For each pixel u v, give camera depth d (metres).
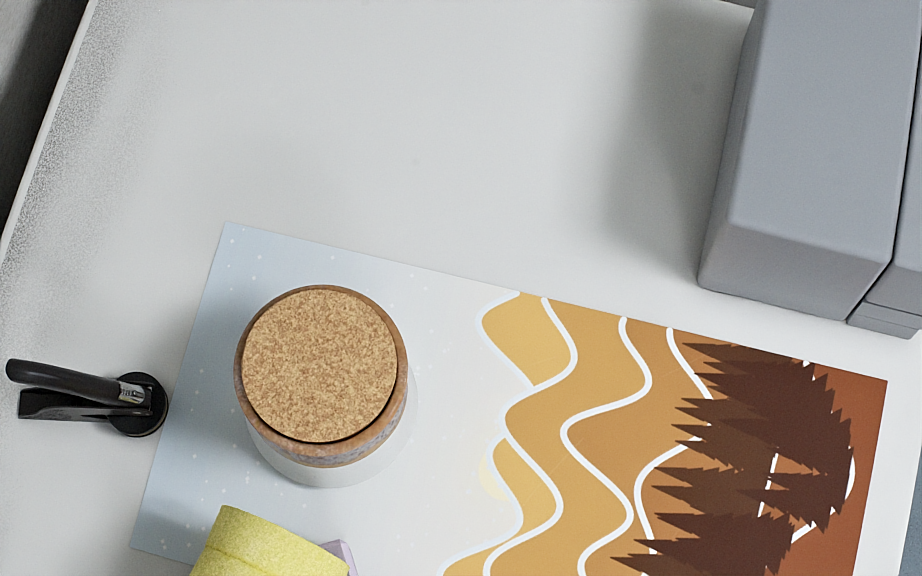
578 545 0.993
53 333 1.033
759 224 0.926
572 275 1.051
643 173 1.074
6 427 1.012
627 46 1.105
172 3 1.112
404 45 1.103
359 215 1.062
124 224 1.058
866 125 0.947
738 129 0.970
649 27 1.110
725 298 1.047
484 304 1.043
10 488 0.999
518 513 0.999
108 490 1.000
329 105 1.087
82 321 1.036
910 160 0.941
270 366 0.921
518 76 1.096
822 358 1.035
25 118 1.255
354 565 0.963
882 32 0.968
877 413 1.023
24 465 1.004
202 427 1.014
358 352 0.925
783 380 1.029
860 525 0.999
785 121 0.946
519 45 1.104
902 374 1.032
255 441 0.991
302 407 0.914
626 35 1.108
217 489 1.001
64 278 1.045
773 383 1.028
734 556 0.992
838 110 0.950
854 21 0.970
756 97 0.951
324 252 1.052
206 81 1.092
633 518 0.999
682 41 1.107
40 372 0.928
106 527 0.993
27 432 1.011
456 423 1.017
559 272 1.051
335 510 0.998
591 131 1.084
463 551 0.991
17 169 1.266
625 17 1.112
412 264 1.052
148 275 1.047
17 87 1.219
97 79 1.092
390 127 1.083
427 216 1.062
